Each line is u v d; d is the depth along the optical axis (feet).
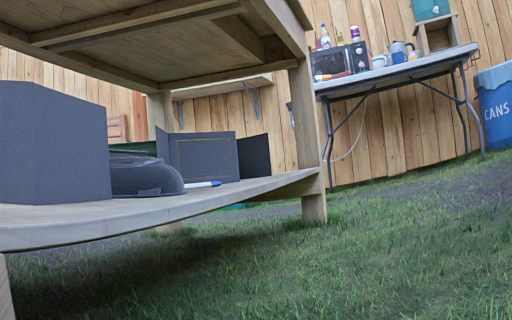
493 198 3.060
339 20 10.723
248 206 8.547
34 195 1.373
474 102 8.506
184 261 3.557
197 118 11.439
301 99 5.467
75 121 1.789
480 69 8.686
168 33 4.258
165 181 2.088
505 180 3.673
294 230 4.732
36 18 3.644
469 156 8.020
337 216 4.897
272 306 1.990
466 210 3.083
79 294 2.432
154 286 2.726
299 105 5.452
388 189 7.048
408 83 9.091
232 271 3.035
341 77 8.375
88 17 3.714
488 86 7.344
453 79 8.419
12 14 3.520
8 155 1.405
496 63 8.510
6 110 1.469
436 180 6.184
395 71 7.759
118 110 12.466
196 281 2.823
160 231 5.586
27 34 3.926
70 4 3.427
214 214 8.102
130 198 2.011
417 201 4.637
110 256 4.003
